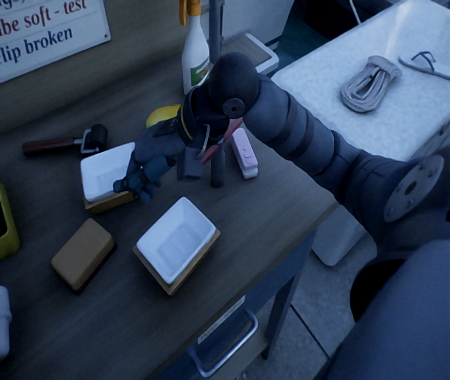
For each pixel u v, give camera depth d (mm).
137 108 758
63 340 464
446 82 1290
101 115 741
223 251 552
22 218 579
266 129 380
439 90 1258
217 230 531
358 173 389
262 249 556
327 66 1333
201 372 551
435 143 1474
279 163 670
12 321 477
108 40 748
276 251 554
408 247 182
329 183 451
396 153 1062
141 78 825
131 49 799
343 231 1276
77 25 679
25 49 638
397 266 179
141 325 479
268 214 597
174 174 646
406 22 1565
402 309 121
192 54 712
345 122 1138
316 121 420
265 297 679
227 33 2749
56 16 644
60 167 649
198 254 505
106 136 674
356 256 1541
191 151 313
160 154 424
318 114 1164
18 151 671
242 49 2739
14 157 662
